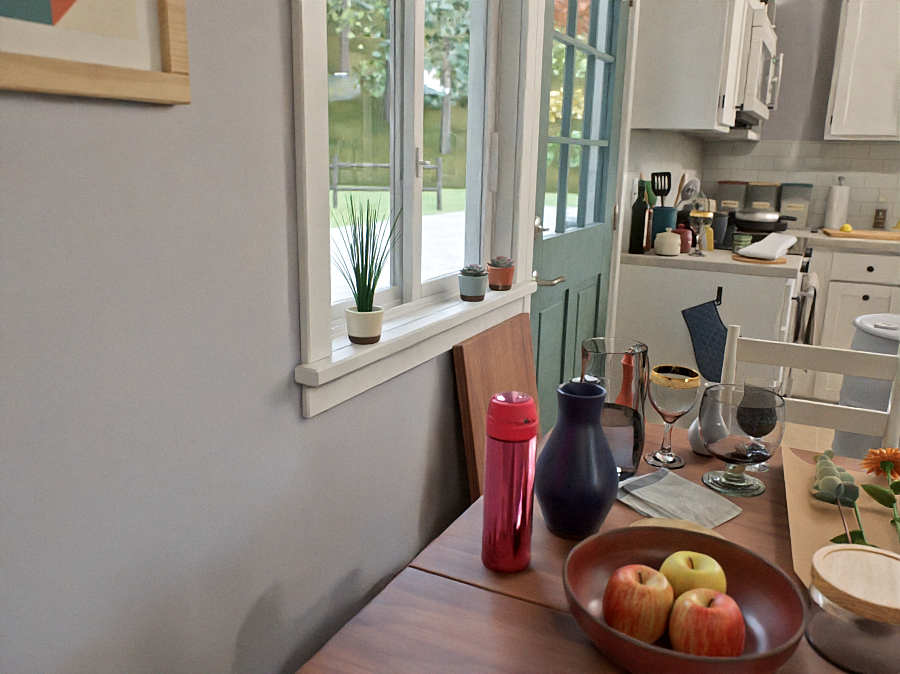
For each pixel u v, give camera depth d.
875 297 3.570
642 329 2.859
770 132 4.174
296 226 1.098
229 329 0.999
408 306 1.525
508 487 0.921
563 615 0.869
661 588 0.796
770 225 3.736
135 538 0.899
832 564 0.820
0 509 0.739
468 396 1.606
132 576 0.902
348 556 1.351
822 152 4.074
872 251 3.547
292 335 1.122
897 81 3.595
